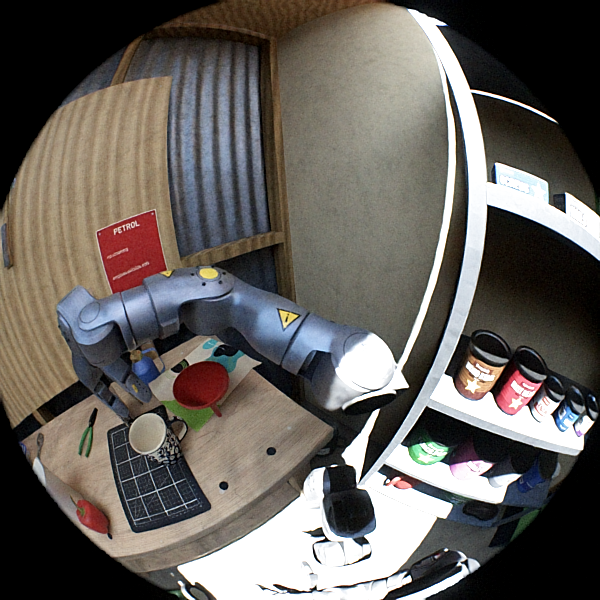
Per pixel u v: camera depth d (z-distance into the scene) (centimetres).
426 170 39.8
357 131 46.4
